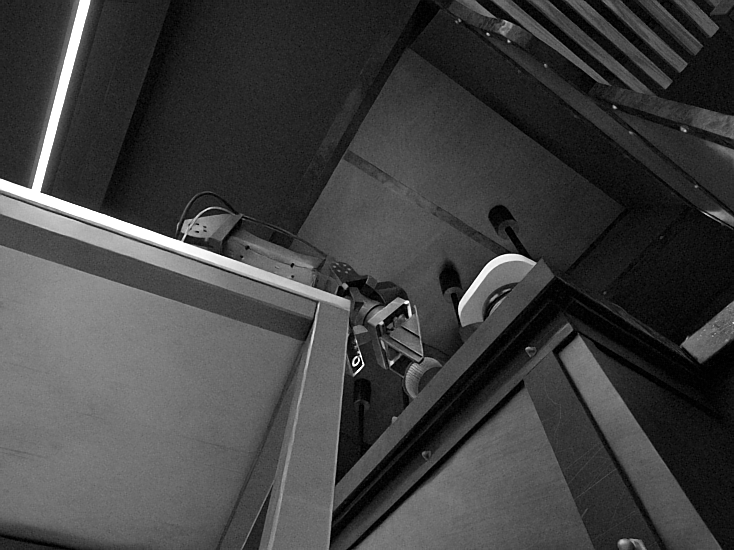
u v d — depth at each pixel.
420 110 1.691
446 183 1.839
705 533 0.222
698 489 0.263
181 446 0.435
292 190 2.637
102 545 0.515
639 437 0.276
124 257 0.302
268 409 0.413
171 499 0.476
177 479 0.459
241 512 0.448
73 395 0.397
